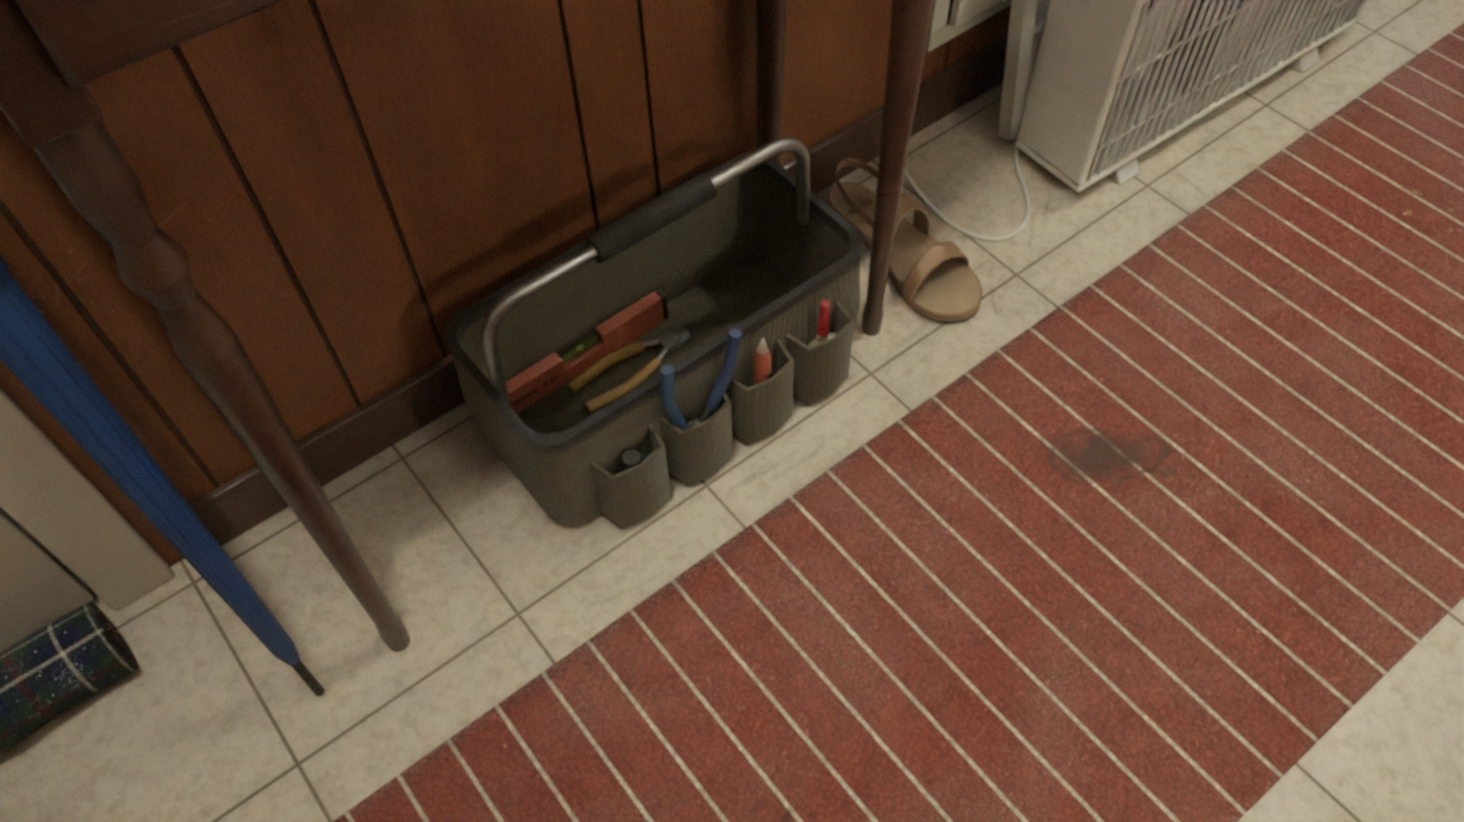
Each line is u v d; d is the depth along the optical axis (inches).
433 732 40.61
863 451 46.74
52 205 32.08
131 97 31.47
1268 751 39.47
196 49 31.73
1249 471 45.87
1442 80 58.90
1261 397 47.91
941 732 40.01
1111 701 40.55
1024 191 55.18
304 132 35.57
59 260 33.28
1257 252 52.53
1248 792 38.70
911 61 38.10
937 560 43.84
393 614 40.81
